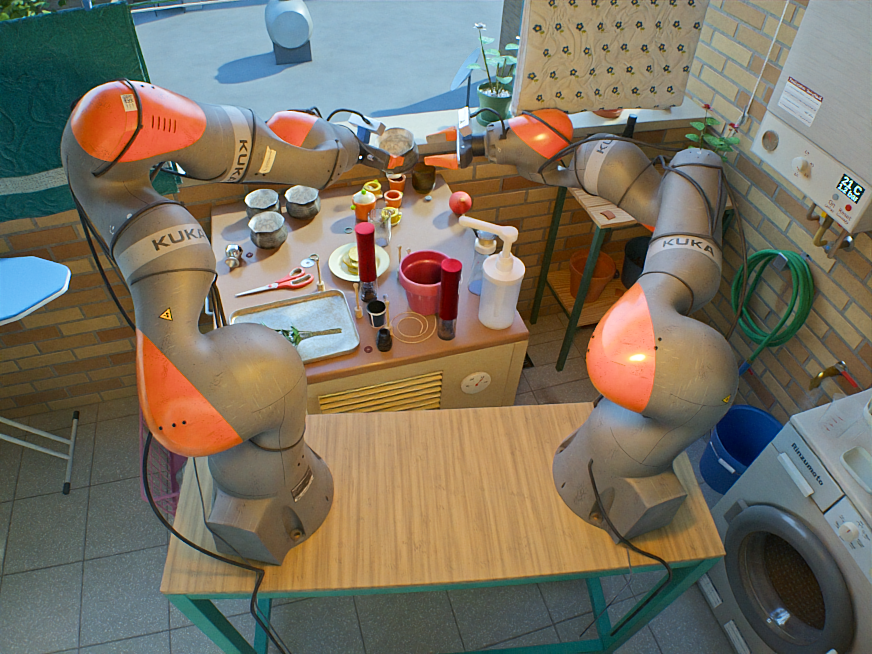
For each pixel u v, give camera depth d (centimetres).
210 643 166.6
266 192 172.1
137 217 77.7
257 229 165.6
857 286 164.6
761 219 198.9
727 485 202.1
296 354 86.0
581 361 253.2
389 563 101.6
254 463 90.4
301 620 173.4
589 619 176.1
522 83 130.9
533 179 136.5
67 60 99.3
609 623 162.7
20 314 147.0
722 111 206.1
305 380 87.7
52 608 169.5
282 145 100.4
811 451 127.4
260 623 99.6
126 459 210.3
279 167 101.8
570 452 110.4
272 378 79.7
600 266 236.5
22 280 154.8
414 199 183.6
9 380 205.1
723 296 226.3
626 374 83.8
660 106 145.3
